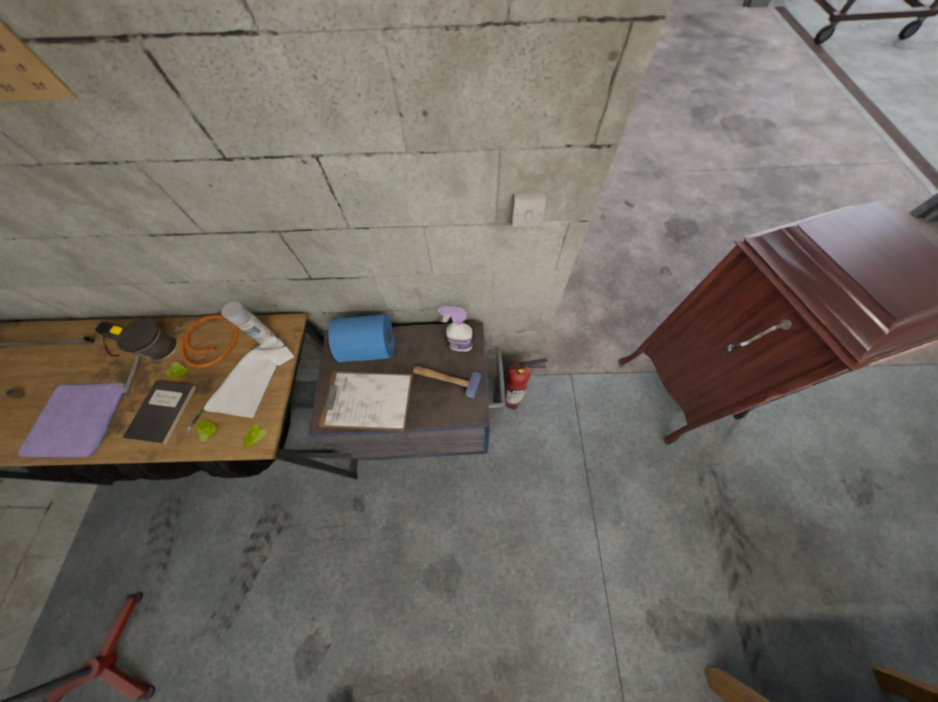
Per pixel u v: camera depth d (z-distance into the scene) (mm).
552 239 1062
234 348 1269
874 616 1561
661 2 574
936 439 1894
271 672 1524
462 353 1344
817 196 2734
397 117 729
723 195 2767
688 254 2509
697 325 1473
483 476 1864
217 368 1234
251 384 1198
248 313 1141
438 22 590
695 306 1453
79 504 1808
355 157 808
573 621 1577
